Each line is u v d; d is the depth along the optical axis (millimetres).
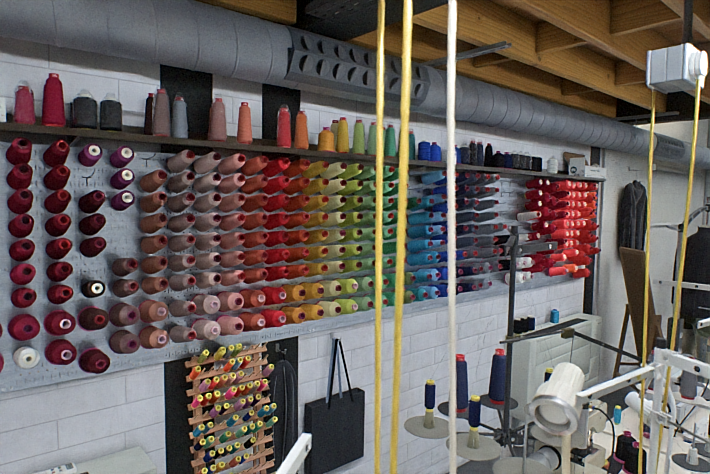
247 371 2167
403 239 525
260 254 1968
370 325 2639
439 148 2632
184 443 1997
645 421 1690
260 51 1713
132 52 1504
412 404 2902
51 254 1563
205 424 2052
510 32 2314
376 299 670
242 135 1895
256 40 1694
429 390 1334
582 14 1993
